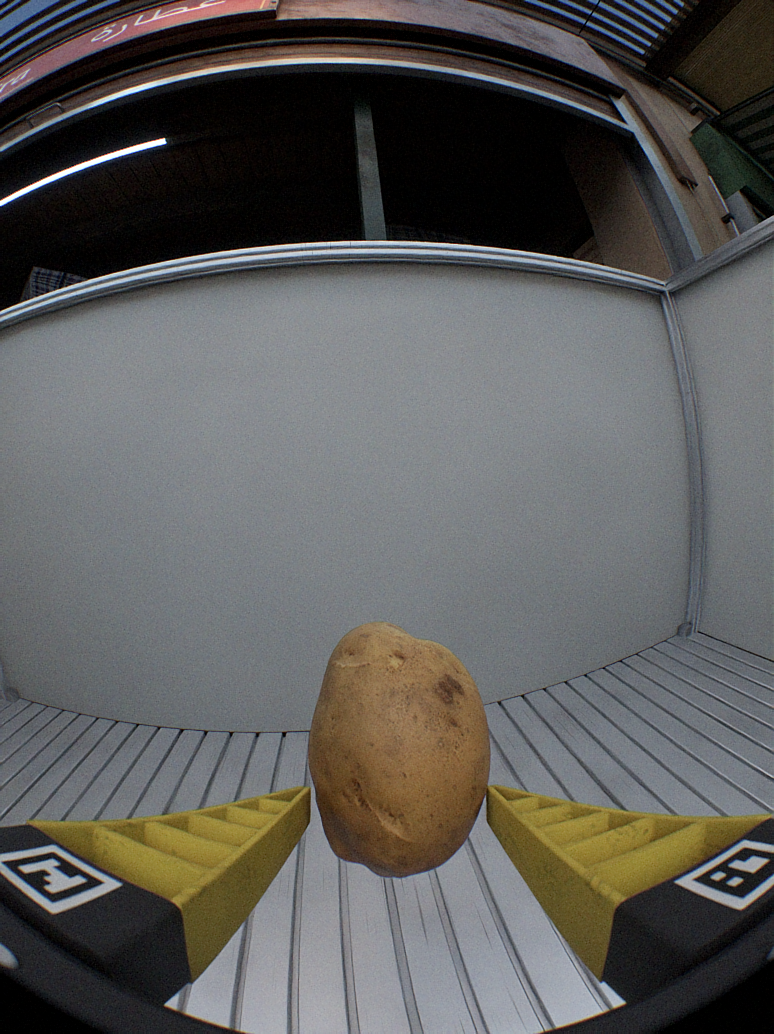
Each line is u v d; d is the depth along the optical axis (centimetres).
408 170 165.0
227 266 52.0
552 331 60.5
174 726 49.2
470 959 10.7
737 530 51.9
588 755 37.0
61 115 44.0
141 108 67.8
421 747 9.2
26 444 48.1
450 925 15.8
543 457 59.0
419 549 55.8
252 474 53.3
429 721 10.1
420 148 147.5
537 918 14.0
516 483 58.2
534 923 13.5
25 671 45.1
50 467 48.8
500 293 59.6
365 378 56.0
